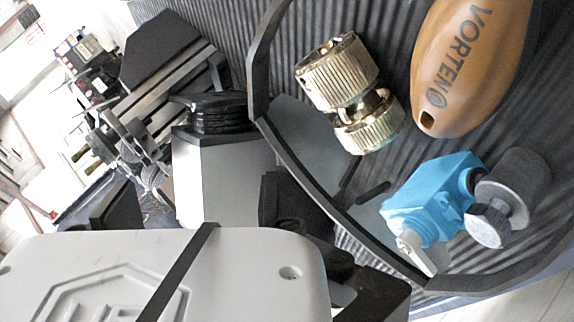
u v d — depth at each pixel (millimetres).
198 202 295
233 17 262
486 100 113
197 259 104
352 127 182
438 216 169
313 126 262
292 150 257
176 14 334
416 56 124
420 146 209
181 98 297
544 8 102
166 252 107
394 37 165
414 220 172
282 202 176
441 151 197
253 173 307
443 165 188
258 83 212
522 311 413
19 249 109
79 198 9200
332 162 261
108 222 156
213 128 291
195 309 86
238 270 100
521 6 86
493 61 99
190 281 95
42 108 25522
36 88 26211
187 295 92
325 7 185
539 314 363
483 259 237
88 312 85
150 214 9151
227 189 298
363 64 173
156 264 102
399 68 178
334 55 168
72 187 16720
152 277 98
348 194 335
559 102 122
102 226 154
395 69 180
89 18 6899
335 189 258
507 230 137
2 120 25284
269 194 165
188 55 321
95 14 6178
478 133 167
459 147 184
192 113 297
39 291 90
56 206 16385
